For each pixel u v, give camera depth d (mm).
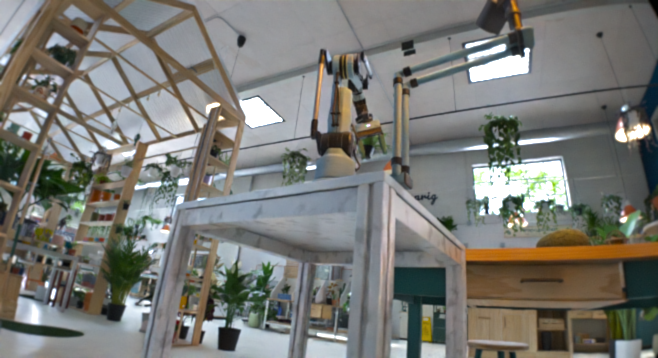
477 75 6438
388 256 406
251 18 5731
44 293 4572
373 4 5197
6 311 2441
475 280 922
